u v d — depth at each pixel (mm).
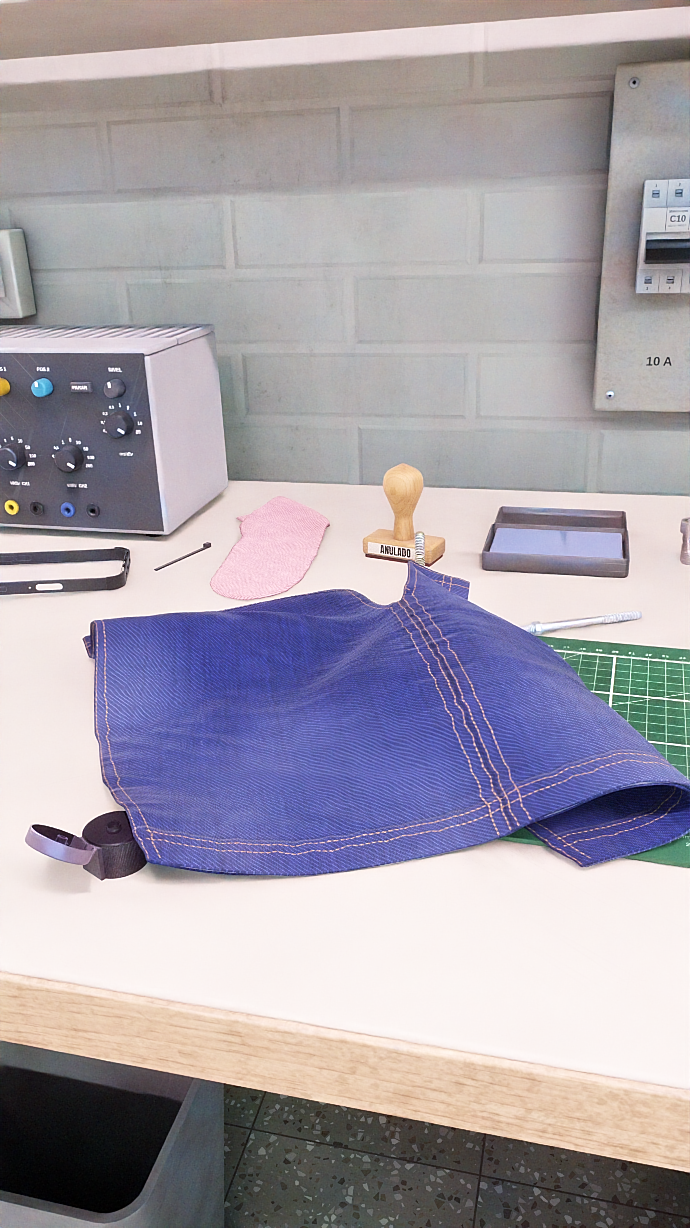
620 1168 1205
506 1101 336
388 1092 348
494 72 867
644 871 417
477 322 957
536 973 365
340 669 559
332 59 894
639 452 969
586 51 843
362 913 399
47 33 783
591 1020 344
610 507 887
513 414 985
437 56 873
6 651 646
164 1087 1064
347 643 612
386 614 622
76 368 788
